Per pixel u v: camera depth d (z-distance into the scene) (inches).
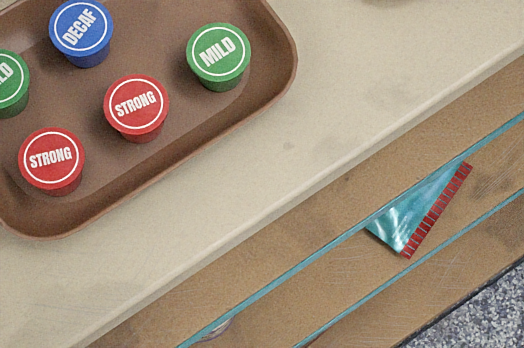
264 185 31.80
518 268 71.86
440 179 56.09
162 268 31.15
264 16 32.42
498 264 69.08
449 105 45.18
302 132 32.23
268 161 31.99
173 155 31.65
